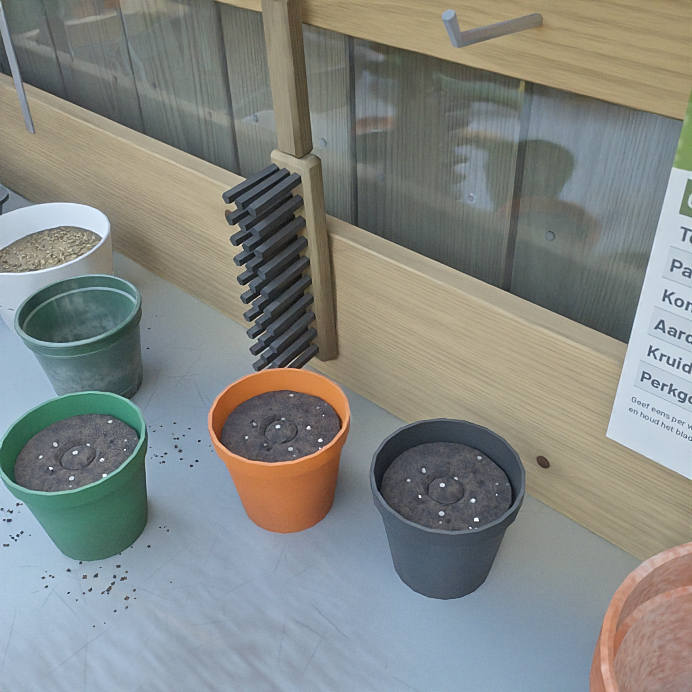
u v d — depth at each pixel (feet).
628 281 1.660
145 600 1.595
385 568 1.638
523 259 1.827
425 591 1.568
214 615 1.563
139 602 1.592
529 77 1.262
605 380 1.464
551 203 1.699
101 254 2.244
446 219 1.932
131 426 1.706
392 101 1.868
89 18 2.607
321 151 2.131
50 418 1.699
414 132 1.868
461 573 1.501
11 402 2.080
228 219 1.681
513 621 1.533
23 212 2.406
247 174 2.416
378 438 1.935
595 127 1.543
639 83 1.144
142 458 1.590
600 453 1.562
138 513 1.674
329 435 1.642
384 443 1.557
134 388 2.061
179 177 2.153
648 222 1.562
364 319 1.885
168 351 2.231
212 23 2.185
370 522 1.733
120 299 2.078
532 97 1.613
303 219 1.730
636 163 1.520
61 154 2.591
